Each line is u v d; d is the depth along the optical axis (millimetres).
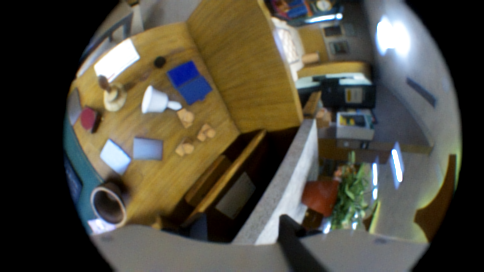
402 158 1389
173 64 271
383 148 1078
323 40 2930
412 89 836
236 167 340
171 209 294
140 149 220
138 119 215
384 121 1264
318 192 275
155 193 256
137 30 309
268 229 165
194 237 52
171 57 258
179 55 278
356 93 1654
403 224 629
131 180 193
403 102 1262
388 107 1430
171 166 310
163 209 269
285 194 202
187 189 354
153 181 256
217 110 445
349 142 1367
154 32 168
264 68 282
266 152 460
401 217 793
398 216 905
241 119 482
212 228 266
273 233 184
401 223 702
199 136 377
